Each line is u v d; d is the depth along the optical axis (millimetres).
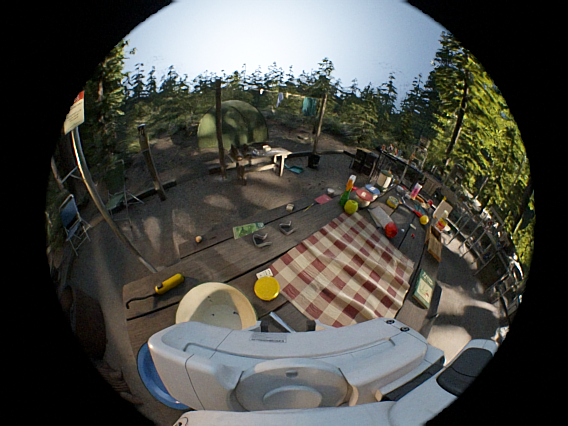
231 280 425
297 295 404
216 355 57
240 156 1800
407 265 485
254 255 492
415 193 963
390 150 2261
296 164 3003
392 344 56
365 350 60
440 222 685
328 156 3778
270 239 553
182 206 1674
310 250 528
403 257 541
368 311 347
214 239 873
